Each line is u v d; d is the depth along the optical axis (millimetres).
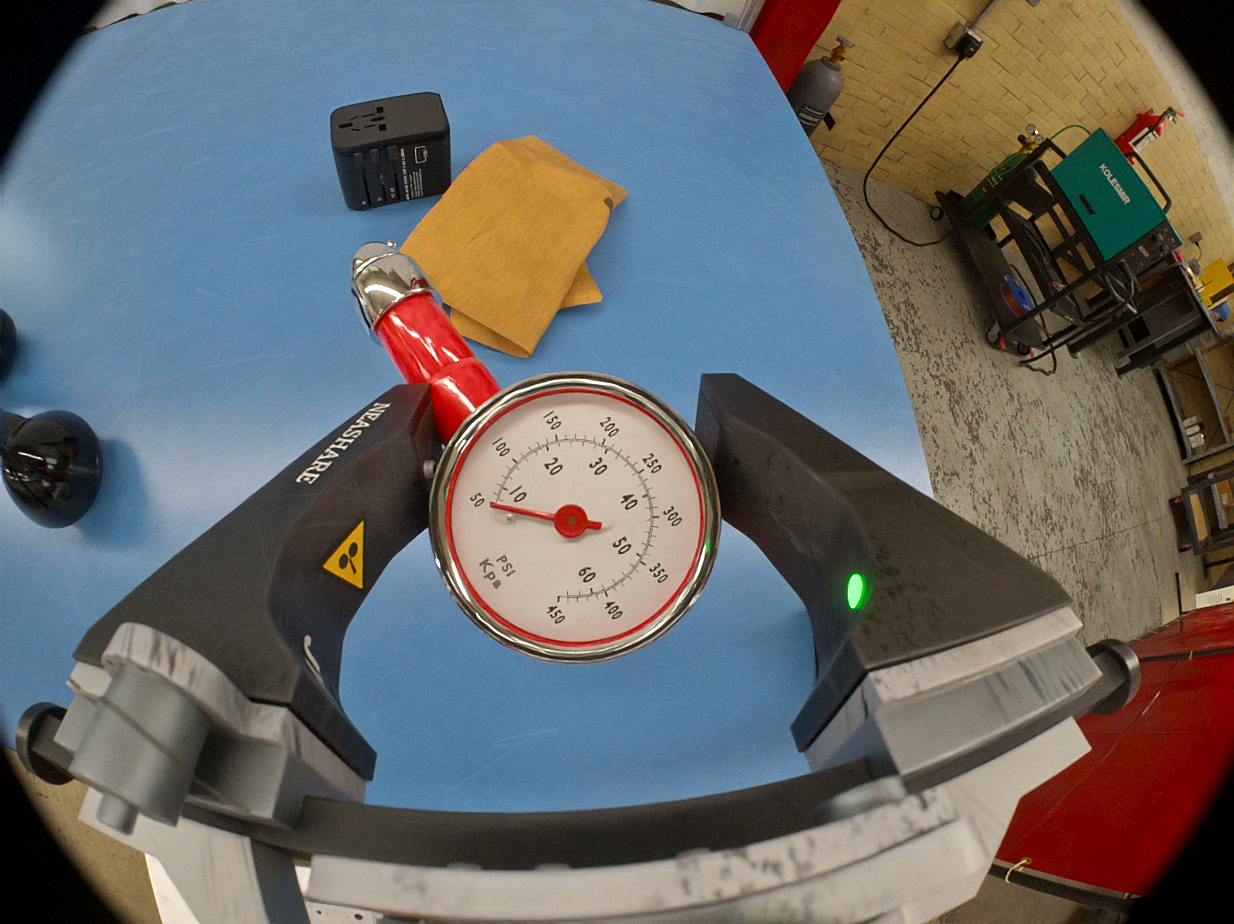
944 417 1401
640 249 302
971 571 56
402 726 180
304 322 226
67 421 136
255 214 237
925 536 63
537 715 198
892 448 306
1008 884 902
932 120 1465
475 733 188
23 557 131
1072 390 1856
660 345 280
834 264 356
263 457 199
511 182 244
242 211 235
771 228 348
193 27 284
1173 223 1582
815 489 77
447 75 323
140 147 224
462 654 198
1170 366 2771
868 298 354
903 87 1341
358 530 78
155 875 225
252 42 292
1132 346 2258
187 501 179
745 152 380
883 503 70
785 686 232
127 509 166
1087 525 1542
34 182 181
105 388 177
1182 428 2475
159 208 217
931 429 1360
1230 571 1709
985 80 1210
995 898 876
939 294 1650
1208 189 1216
